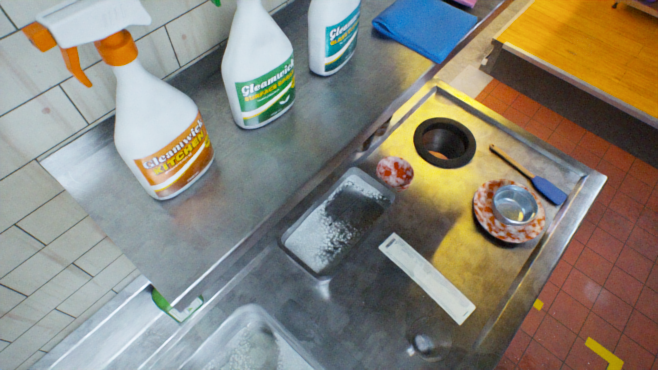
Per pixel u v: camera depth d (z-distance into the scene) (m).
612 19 2.617
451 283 1.039
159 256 0.493
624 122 2.269
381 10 0.763
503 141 1.292
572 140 2.406
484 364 0.921
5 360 0.689
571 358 1.759
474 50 2.804
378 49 0.705
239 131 0.599
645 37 2.530
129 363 0.899
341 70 0.675
